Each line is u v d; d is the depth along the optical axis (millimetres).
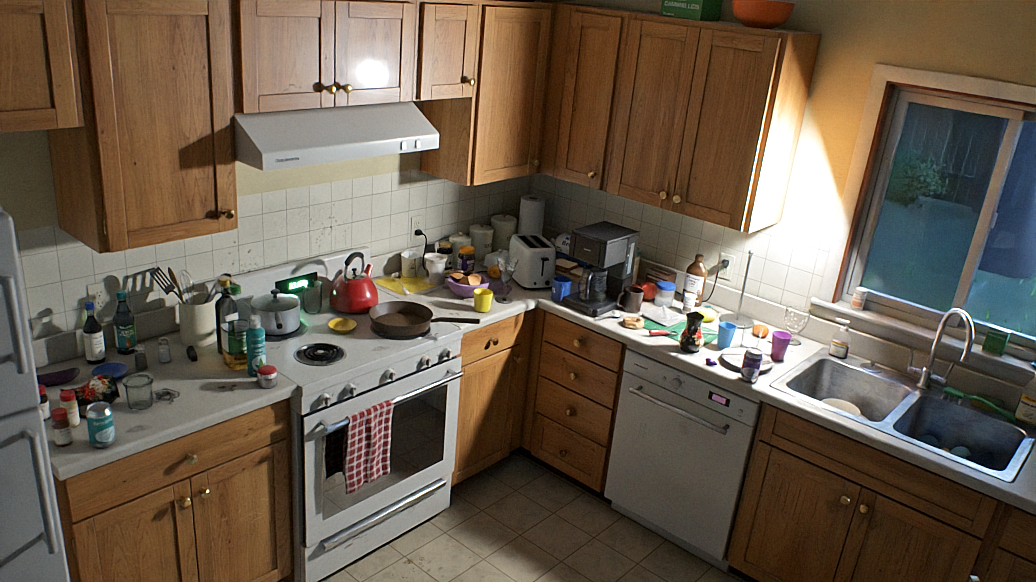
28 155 2442
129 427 2376
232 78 2535
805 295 3430
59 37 2112
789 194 3374
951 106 2953
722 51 3085
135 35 2262
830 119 3190
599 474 3632
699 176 3275
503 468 3958
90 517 2319
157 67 2337
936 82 2898
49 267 2593
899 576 2803
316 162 2683
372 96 2944
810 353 3299
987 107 2876
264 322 2978
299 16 2621
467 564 3300
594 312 3440
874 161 3164
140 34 2272
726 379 3039
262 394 2620
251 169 3034
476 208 4051
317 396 2763
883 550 2821
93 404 2255
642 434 3405
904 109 3063
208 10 2390
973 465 2586
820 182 3275
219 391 2614
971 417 2949
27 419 1895
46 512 1939
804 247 3384
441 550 3365
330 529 3006
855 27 3047
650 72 3312
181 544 2587
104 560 2400
